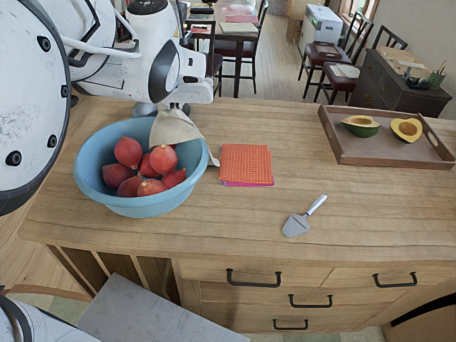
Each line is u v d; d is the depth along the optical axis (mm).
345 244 650
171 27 446
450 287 846
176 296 1218
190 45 2708
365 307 934
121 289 667
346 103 2931
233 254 617
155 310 637
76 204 688
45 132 97
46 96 93
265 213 703
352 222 698
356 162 845
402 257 626
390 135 975
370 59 1966
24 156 89
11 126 79
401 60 1884
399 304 926
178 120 733
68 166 783
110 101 1042
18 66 79
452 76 1586
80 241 614
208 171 801
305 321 1046
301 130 973
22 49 81
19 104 80
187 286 814
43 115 93
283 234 661
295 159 860
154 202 553
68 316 1269
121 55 245
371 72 1955
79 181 573
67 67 116
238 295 868
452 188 806
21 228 620
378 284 698
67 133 2312
